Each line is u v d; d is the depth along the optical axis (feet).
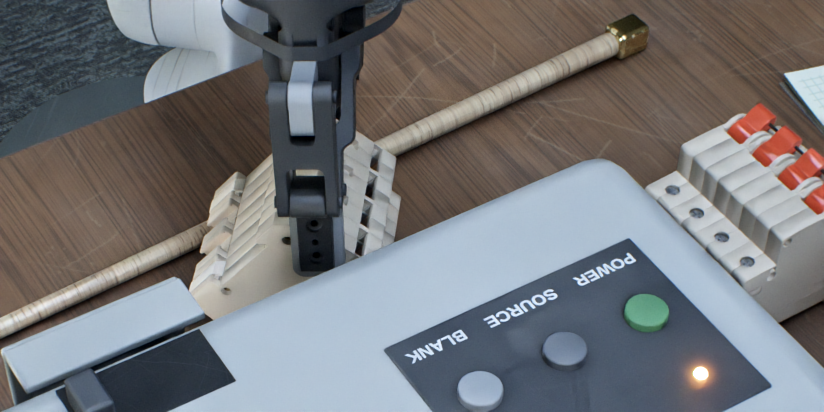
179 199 2.853
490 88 2.962
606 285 2.251
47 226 2.815
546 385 2.144
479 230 2.321
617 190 2.369
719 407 2.121
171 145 2.936
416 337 2.195
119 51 6.860
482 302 2.238
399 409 2.126
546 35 3.118
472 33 3.122
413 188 2.868
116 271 2.705
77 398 2.090
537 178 2.882
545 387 2.142
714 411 2.117
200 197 2.856
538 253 2.294
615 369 2.161
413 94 3.017
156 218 2.826
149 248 2.736
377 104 3.001
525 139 2.943
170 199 2.854
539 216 2.338
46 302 2.664
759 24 3.136
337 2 2.201
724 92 3.018
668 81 3.037
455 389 2.141
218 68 4.025
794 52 3.086
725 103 3.000
